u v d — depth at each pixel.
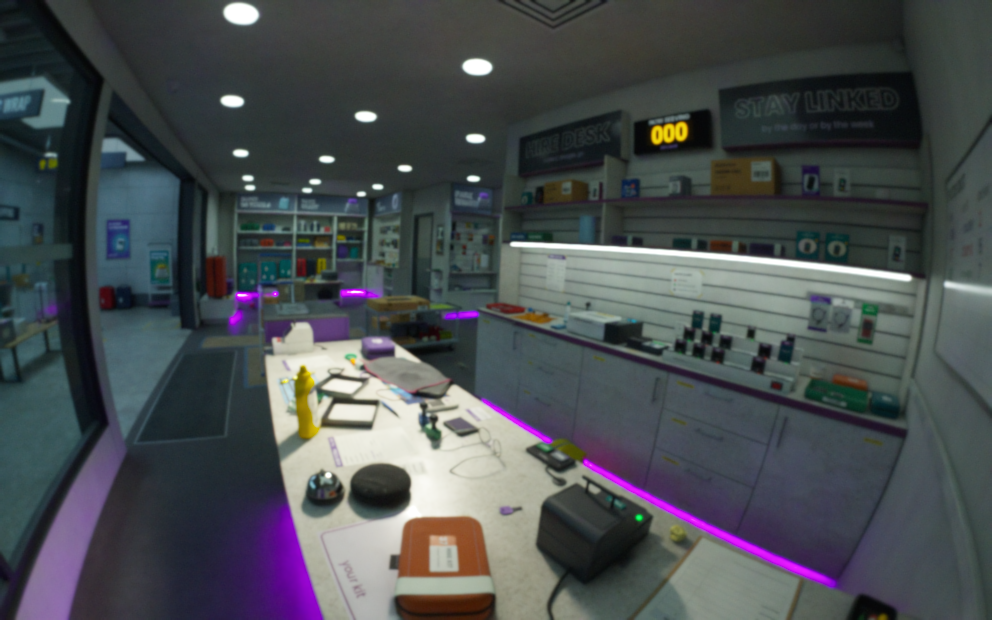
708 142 1.833
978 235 0.371
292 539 1.421
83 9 0.718
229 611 0.907
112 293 5.348
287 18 1.499
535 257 3.216
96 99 1.193
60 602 0.452
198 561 1.093
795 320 1.535
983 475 0.210
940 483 0.376
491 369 3.067
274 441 2.282
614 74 2.183
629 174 2.400
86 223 1.314
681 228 2.088
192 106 2.428
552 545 0.524
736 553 0.479
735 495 1.403
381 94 2.734
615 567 0.498
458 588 0.401
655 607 0.400
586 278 2.751
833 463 1.039
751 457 1.361
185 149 3.649
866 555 0.692
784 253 1.489
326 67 2.166
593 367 2.175
